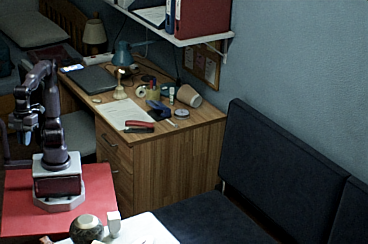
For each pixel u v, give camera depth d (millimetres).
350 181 2285
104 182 2672
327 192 2378
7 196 2537
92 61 3577
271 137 2634
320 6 2329
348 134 2366
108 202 2540
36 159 2494
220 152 3179
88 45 4542
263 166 2712
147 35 3665
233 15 2850
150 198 3041
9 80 4058
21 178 2665
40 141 3280
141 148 2857
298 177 2513
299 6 2435
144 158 2896
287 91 2639
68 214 2451
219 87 3108
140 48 3789
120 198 3086
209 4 2742
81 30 4598
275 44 2632
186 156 3050
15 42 4565
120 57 3121
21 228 2350
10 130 4192
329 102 2420
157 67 3598
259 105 2845
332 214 2396
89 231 2027
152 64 3636
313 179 2438
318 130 2520
